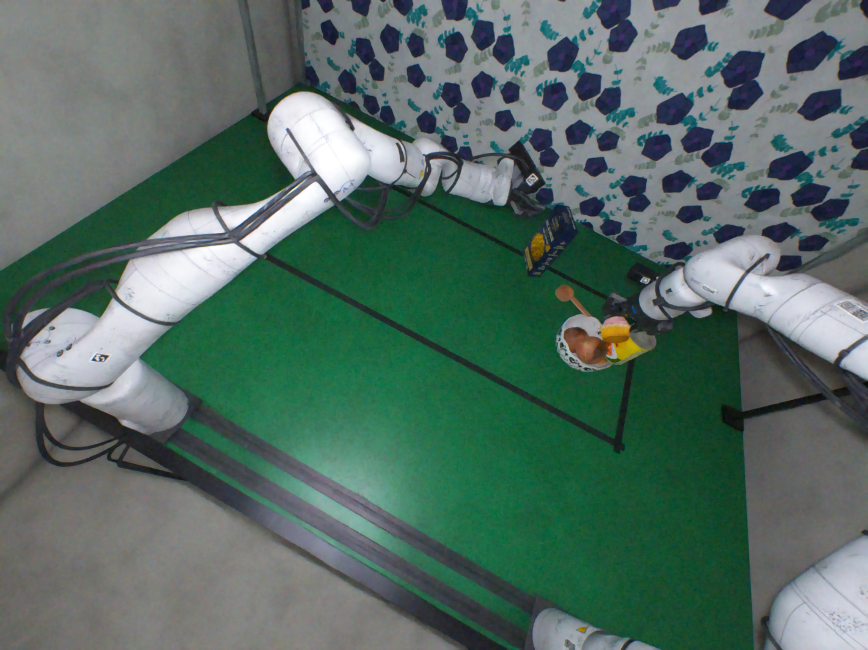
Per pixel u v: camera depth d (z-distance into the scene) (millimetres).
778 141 888
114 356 416
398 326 927
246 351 811
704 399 1026
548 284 1116
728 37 794
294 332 858
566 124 1071
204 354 788
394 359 880
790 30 748
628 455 889
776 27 753
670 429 952
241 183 1049
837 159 866
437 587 651
